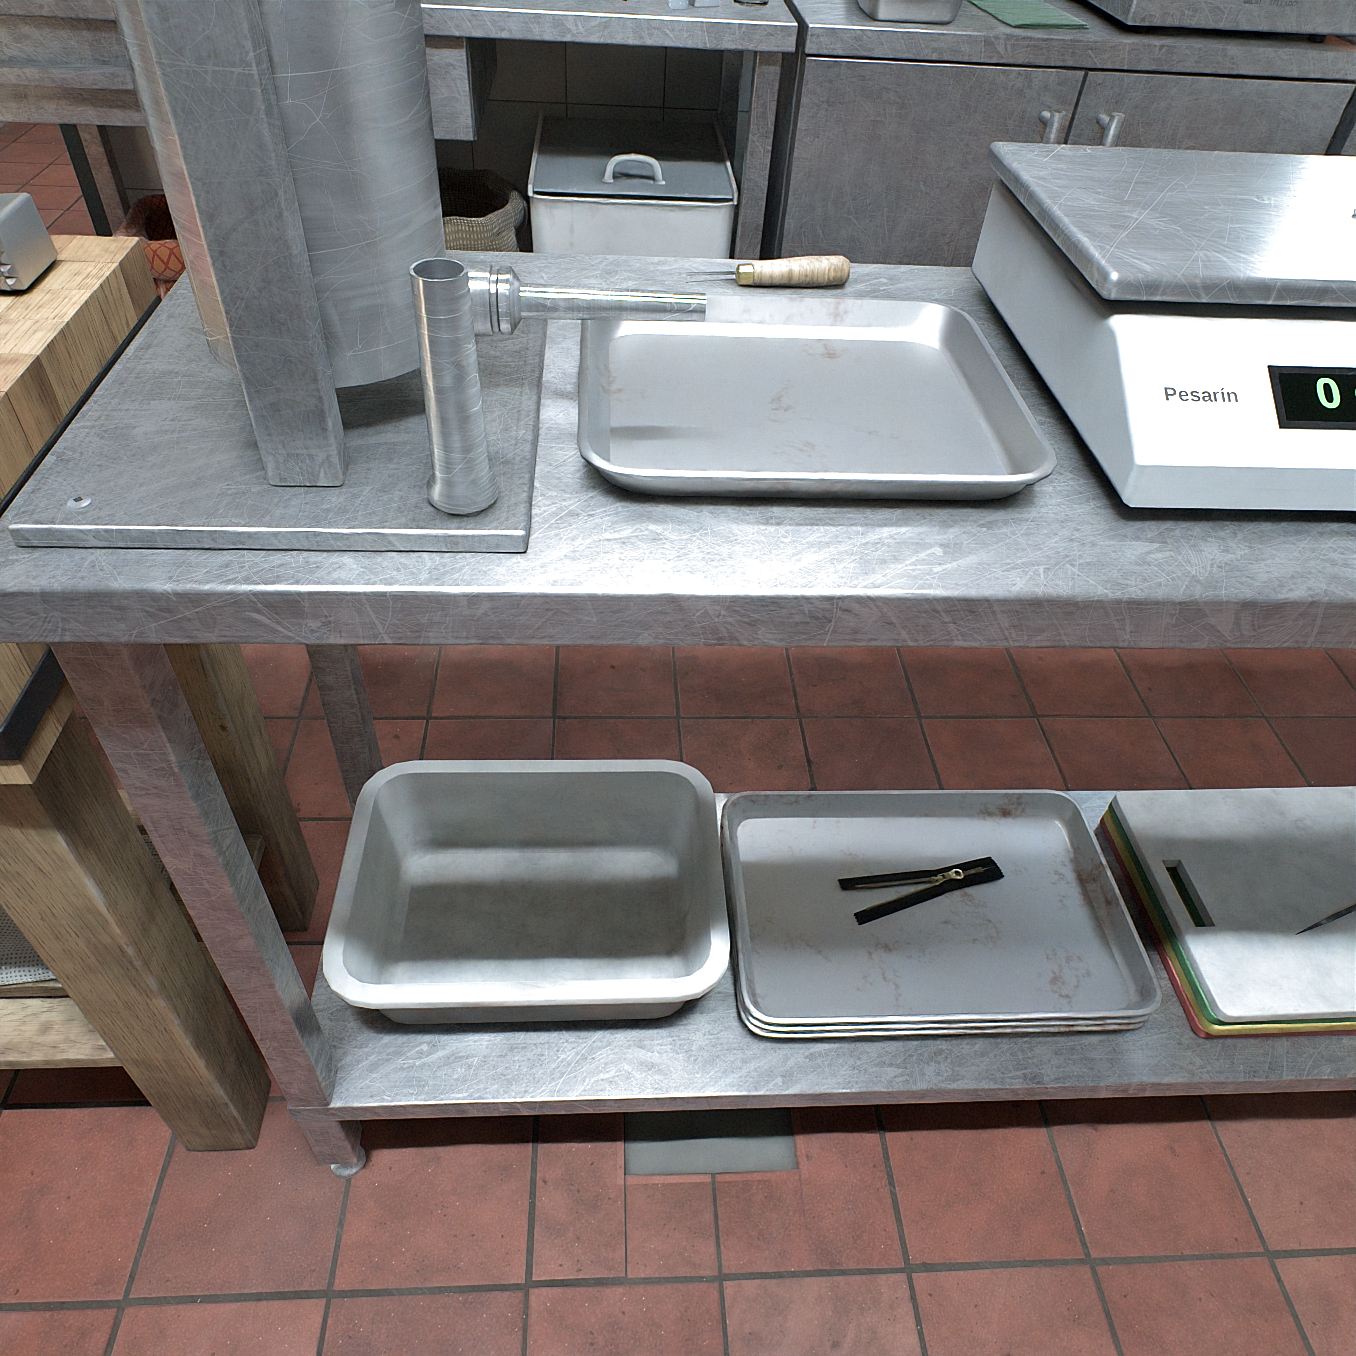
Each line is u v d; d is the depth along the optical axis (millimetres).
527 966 1090
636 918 1140
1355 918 1126
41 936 804
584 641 528
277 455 518
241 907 731
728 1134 1183
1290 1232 1126
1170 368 563
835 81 1546
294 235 447
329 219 482
